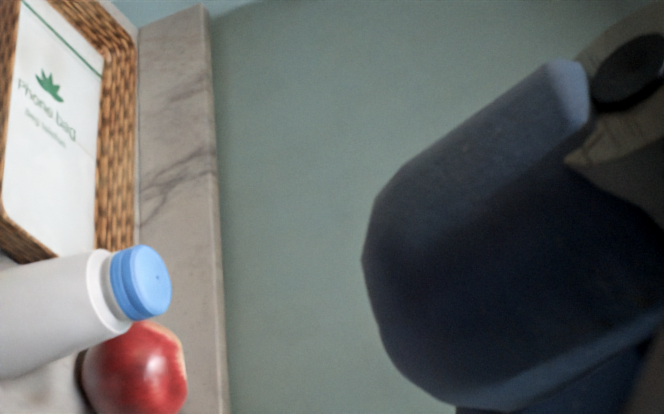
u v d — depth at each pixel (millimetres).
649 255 53
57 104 793
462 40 808
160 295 617
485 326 56
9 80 700
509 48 785
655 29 55
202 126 870
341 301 766
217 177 856
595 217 53
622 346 57
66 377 716
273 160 847
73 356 730
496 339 56
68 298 614
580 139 53
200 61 901
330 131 832
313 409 741
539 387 58
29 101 762
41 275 626
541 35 776
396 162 792
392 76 826
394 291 59
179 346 716
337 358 749
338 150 821
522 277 55
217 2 949
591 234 53
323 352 756
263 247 817
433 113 794
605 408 64
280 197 829
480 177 56
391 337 60
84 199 789
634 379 63
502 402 59
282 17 905
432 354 58
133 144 821
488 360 57
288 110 860
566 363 57
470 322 56
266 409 759
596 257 53
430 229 57
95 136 828
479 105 777
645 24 56
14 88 749
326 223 799
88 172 805
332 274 779
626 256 53
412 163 62
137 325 714
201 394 766
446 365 58
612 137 52
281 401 756
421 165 60
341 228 791
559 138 54
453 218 57
